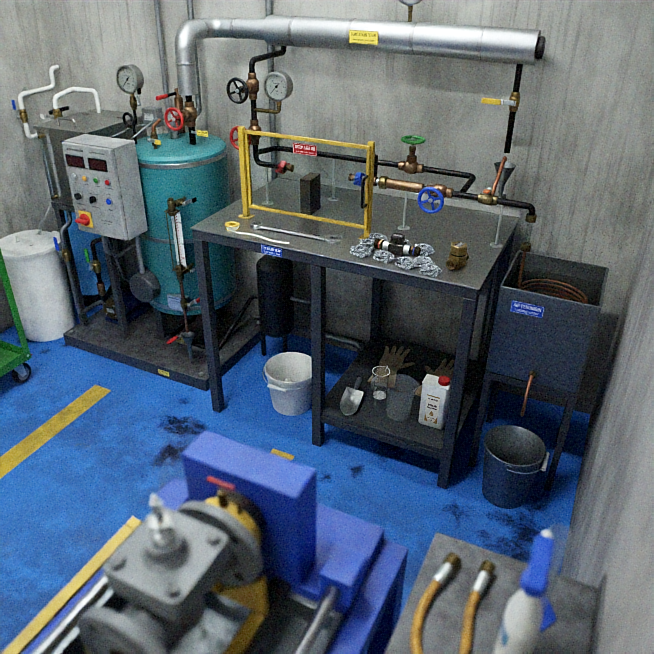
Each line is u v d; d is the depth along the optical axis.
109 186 2.377
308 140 2.069
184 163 2.443
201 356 2.879
